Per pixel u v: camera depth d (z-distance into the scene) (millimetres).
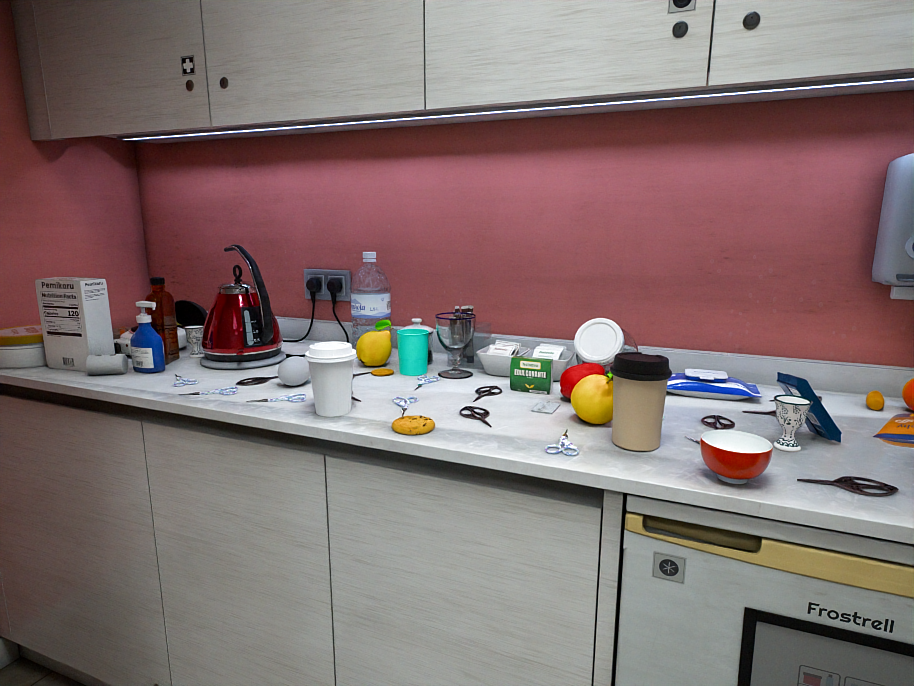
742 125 1221
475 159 1463
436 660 1048
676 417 1080
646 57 976
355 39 1178
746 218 1251
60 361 1417
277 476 1117
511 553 944
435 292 1578
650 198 1319
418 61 1134
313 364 1059
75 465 1365
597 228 1377
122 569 1370
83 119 1524
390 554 1043
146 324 1379
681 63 957
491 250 1492
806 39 886
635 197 1331
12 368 1427
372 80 1180
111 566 1385
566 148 1371
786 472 845
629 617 870
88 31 1458
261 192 1745
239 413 1100
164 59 1380
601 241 1379
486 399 1187
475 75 1095
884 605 731
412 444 956
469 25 1082
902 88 1089
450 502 972
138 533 1320
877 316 1191
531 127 1393
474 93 1102
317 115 1246
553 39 1028
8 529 1533
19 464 1456
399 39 1141
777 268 1245
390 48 1152
